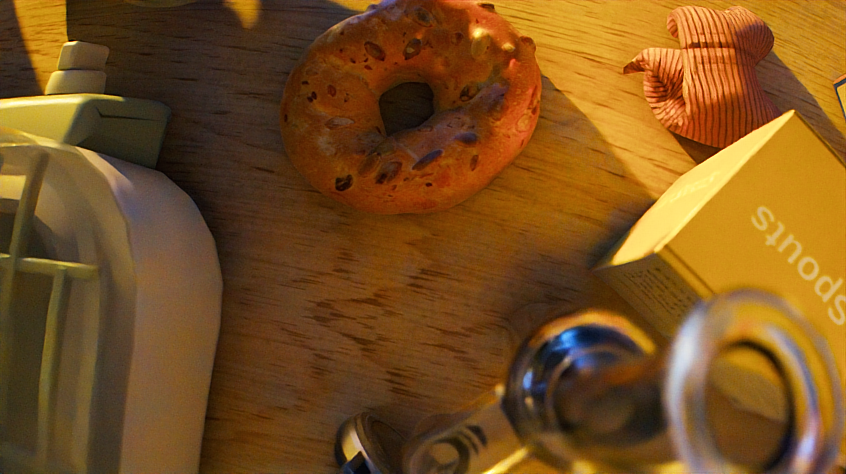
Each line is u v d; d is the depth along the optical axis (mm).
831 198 131
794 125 127
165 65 192
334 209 216
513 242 225
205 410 219
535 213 223
